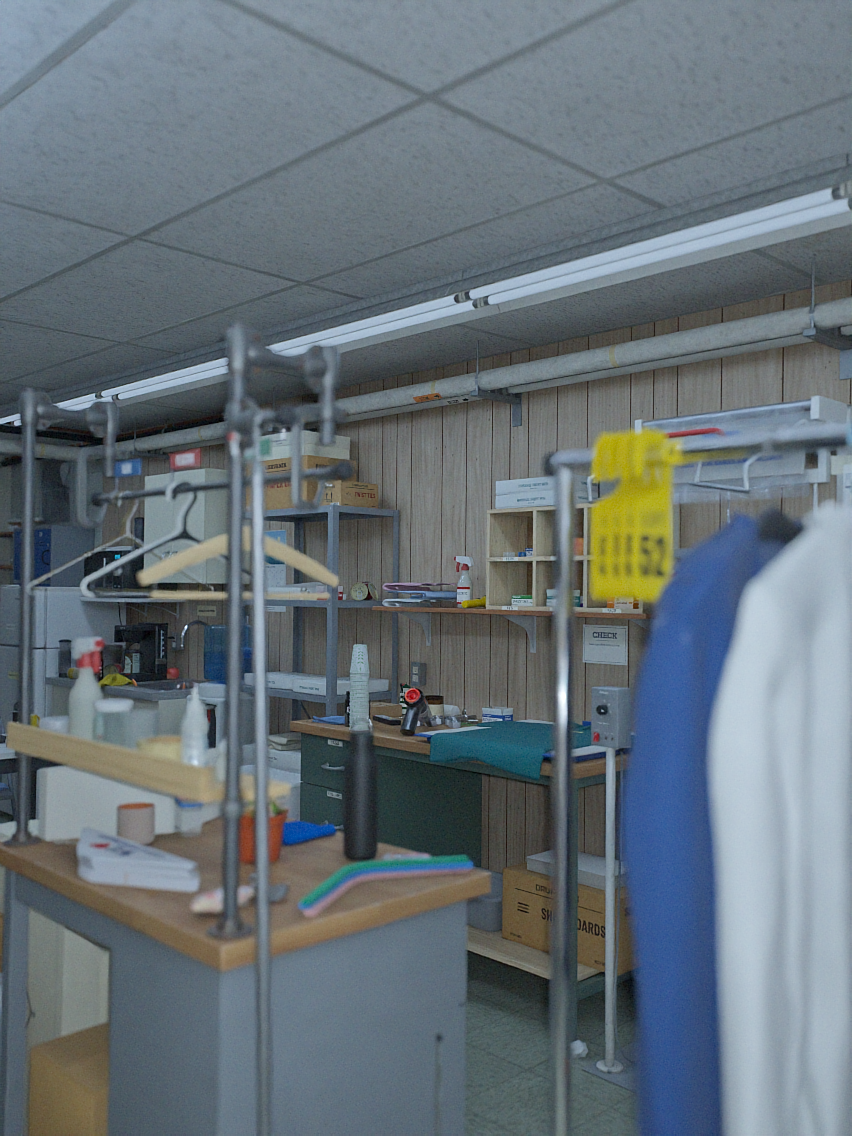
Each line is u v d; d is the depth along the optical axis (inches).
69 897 78.09
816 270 129.01
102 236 119.11
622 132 90.75
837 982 45.21
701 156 95.72
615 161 96.78
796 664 42.39
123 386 190.88
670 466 57.12
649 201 106.38
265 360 67.21
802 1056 42.92
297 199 106.65
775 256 123.80
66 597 249.93
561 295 126.62
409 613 182.89
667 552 56.89
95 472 280.06
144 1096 71.13
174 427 241.88
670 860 42.23
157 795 92.13
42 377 199.33
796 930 42.19
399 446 192.81
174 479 227.84
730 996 41.03
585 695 161.24
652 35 75.24
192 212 110.77
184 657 245.93
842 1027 45.16
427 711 173.33
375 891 75.10
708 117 87.91
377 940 73.73
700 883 42.69
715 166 97.85
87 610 253.62
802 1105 45.65
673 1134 41.99
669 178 100.70
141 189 104.83
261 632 63.09
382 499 196.01
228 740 65.77
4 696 257.39
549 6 71.59
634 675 154.70
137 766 71.41
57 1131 81.39
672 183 101.92
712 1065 43.90
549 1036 134.13
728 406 144.30
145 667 239.55
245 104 86.35
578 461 58.85
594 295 140.08
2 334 165.95
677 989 42.02
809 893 42.89
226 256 125.30
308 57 78.79
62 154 96.82
